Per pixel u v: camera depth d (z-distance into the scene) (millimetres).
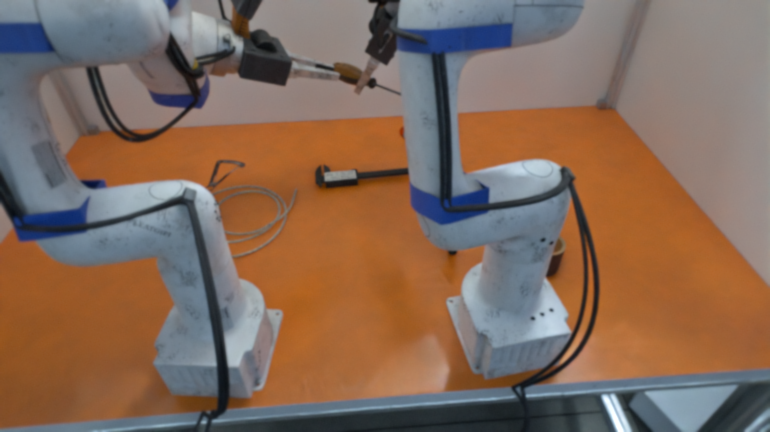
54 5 388
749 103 768
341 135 1097
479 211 480
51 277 790
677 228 853
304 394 631
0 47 390
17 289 772
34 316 732
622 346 677
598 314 718
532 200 441
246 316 629
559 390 649
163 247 498
